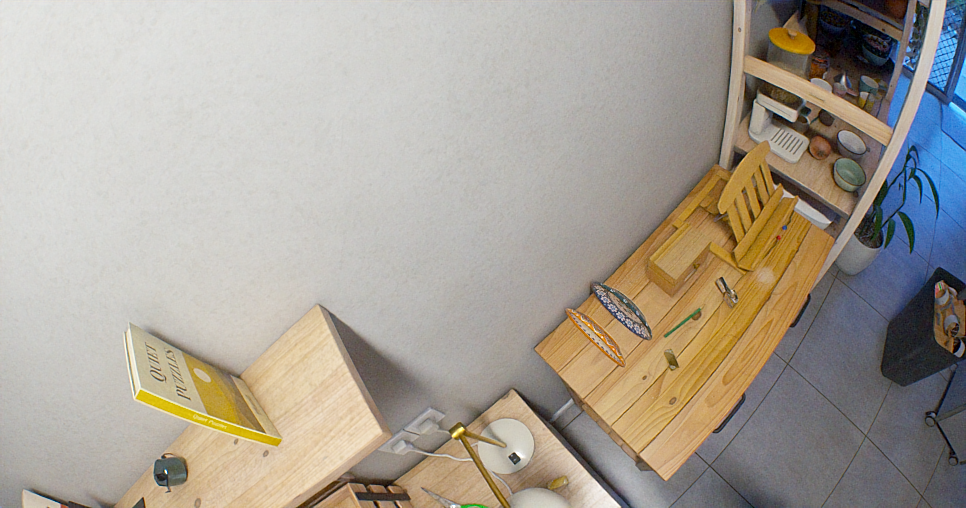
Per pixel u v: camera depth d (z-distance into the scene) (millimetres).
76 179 204
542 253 725
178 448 408
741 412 1282
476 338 759
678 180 946
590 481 790
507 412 964
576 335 901
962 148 1130
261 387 421
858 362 1116
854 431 969
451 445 958
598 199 739
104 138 210
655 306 867
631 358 820
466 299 662
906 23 518
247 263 377
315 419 370
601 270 942
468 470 903
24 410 208
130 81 204
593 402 795
